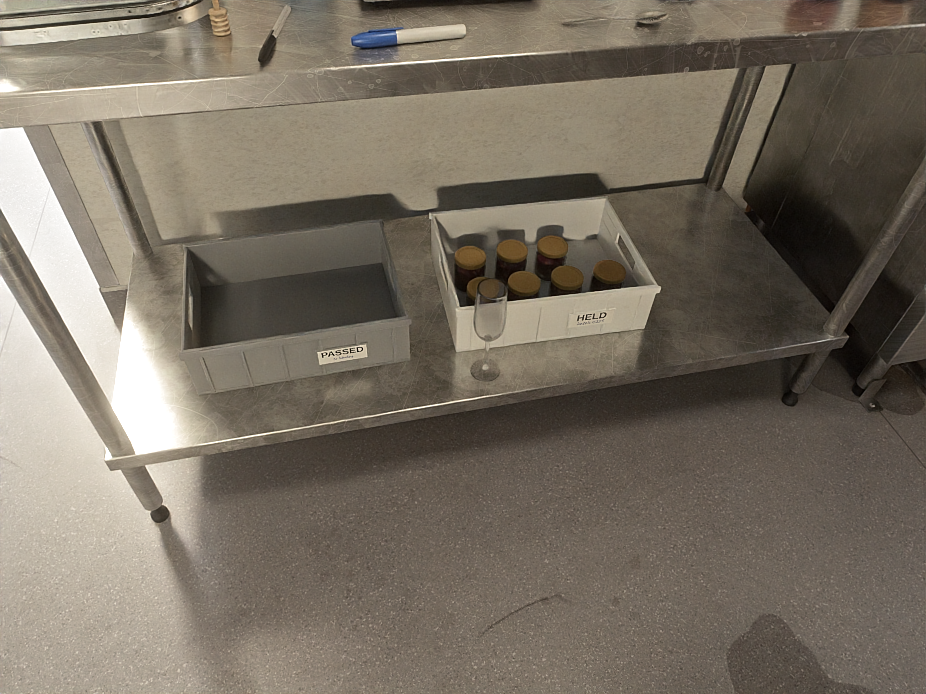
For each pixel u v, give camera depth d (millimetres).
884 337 1471
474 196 1710
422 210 1705
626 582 1292
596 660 1194
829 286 1610
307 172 1554
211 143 1452
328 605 1245
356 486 1415
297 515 1366
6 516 1345
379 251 1496
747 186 1901
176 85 716
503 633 1220
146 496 1271
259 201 1580
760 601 1275
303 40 786
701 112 1684
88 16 758
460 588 1274
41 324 935
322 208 1633
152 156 1443
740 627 1241
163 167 1466
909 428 1563
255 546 1318
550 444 1502
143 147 1424
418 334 1385
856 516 1404
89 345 1657
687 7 889
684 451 1500
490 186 1699
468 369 1325
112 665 1163
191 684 1147
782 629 1241
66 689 1136
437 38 790
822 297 1860
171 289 1453
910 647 1226
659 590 1283
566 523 1372
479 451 1483
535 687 1161
